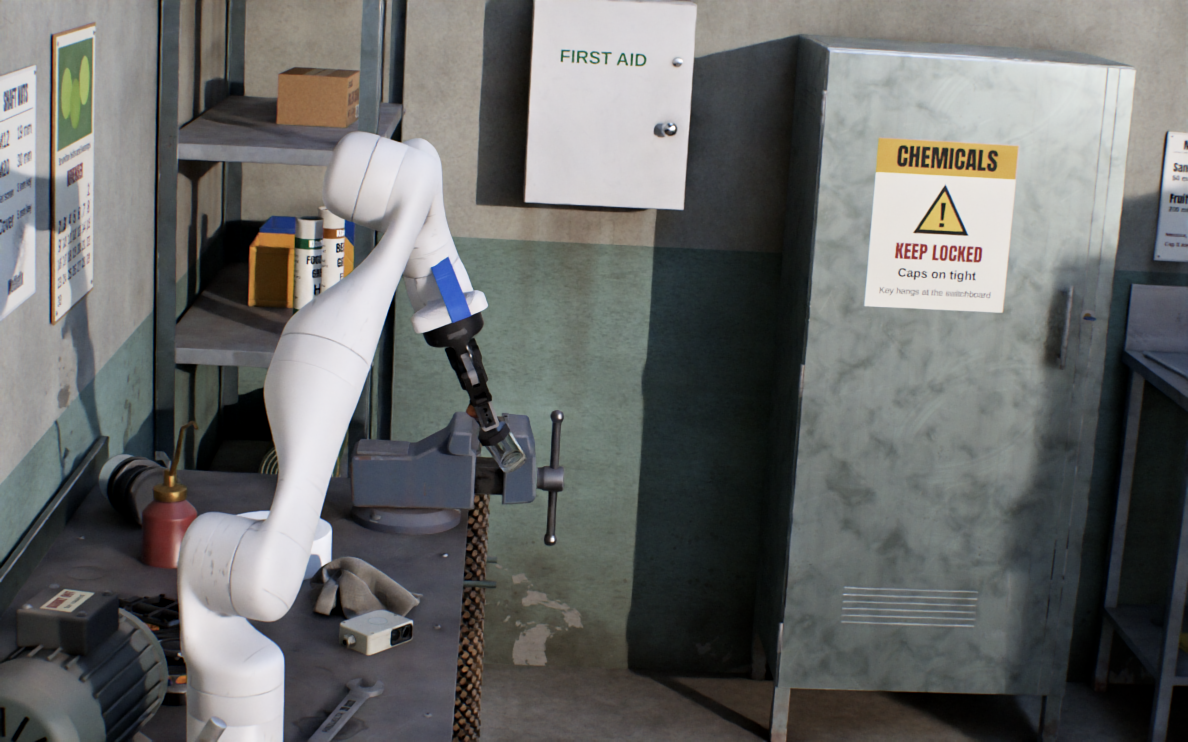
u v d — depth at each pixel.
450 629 2.536
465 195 4.571
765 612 4.626
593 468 4.727
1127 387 4.721
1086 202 4.195
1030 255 4.213
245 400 4.647
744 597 4.817
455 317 2.315
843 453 4.286
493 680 4.714
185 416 4.057
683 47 4.373
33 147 2.582
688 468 4.739
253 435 4.667
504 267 4.612
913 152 4.152
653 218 4.606
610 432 4.710
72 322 2.916
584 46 4.361
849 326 4.226
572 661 4.829
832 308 4.215
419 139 2.303
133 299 3.408
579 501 4.743
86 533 2.811
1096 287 4.237
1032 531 4.347
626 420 4.706
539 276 4.621
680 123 4.409
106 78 3.077
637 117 4.401
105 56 3.059
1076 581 4.378
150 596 2.579
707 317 4.663
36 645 1.960
